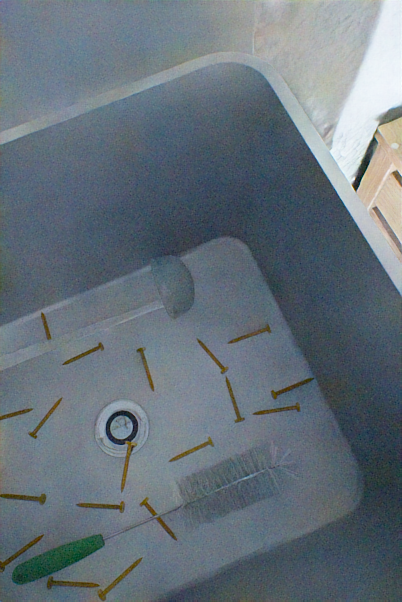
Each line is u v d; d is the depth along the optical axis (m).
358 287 0.357
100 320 0.618
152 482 0.544
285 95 0.363
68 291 0.614
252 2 0.358
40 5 0.297
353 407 0.476
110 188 0.466
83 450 0.562
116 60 0.356
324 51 0.492
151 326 0.610
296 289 0.507
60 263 0.548
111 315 0.619
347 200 0.327
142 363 0.594
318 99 0.561
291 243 0.465
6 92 0.343
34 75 0.339
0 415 0.584
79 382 0.591
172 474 0.545
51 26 0.312
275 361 0.582
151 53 0.363
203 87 0.399
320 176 0.347
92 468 0.554
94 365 0.598
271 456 0.518
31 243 0.494
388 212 0.721
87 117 0.378
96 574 0.515
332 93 0.562
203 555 0.514
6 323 0.622
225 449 0.551
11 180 0.405
